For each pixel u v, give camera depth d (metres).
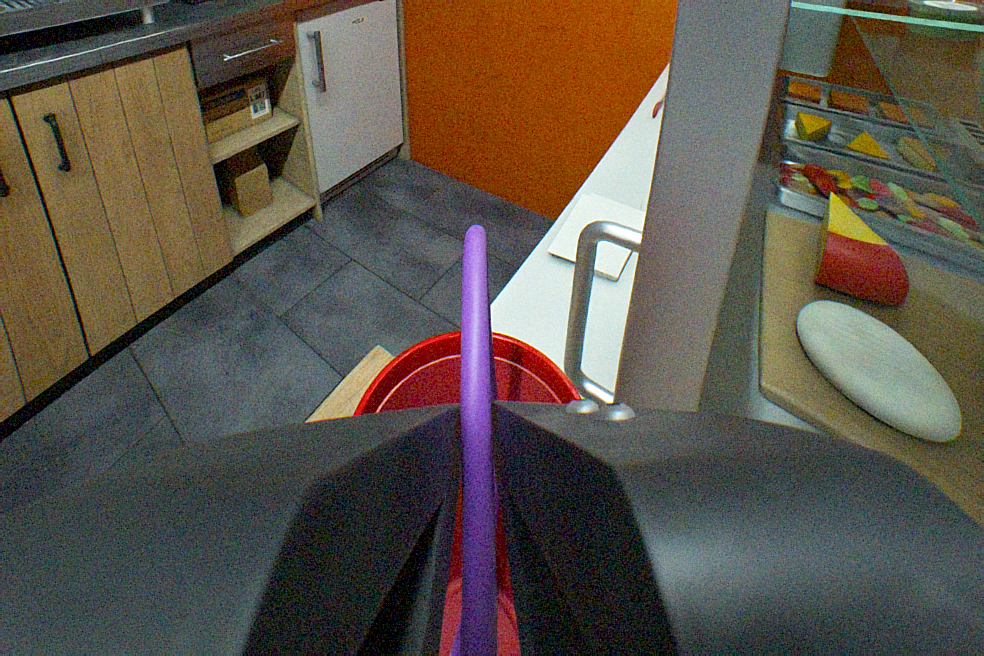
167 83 1.148
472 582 0.066
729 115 0.154
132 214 1.112
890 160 0.778
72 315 1.040
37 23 0.939
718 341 0.497
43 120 0.937
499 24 1.673
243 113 1.498
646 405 0.202
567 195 1.670
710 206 0.165
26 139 0.920
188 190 1.231
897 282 0.499
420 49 1.927
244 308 1.312
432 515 0.056
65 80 0.958
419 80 1.973
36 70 0.899
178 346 1.195
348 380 0.302
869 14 0.132
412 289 1.408
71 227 1.008
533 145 1.707
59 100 0.954
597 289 0.513
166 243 1.195
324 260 1.513
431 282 1.438
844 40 1.074
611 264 0.534
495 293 1.396
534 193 1.756
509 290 0.514
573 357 0.282
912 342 0.487
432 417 0.059
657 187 0.176
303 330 1.251
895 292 0.502
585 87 1.531
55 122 0.927
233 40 1.295
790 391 0.434
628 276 0.530
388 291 1.398
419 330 1.264
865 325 0.472
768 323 0.501
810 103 1.017
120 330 1.130
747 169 0.154
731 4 0.147
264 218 1.556
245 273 1.440
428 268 1.496
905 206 0.685
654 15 1.347
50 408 1.080
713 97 0.156
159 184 1.161
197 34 1.180
